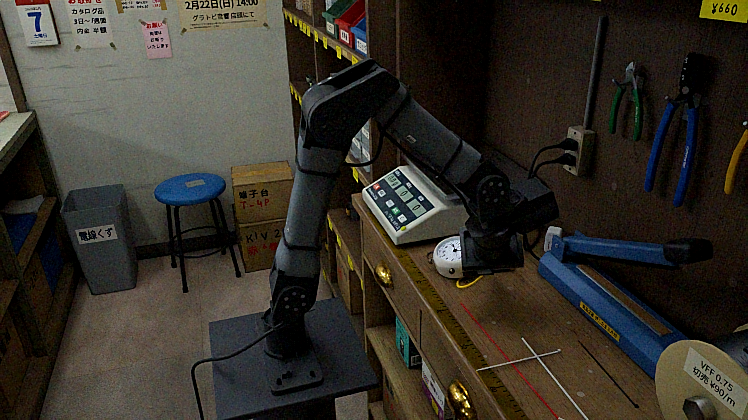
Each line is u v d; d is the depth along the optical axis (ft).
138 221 8.771
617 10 3.076
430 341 3.576
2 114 7.356
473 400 3.034
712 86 2.577
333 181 2.458
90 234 7.711
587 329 3.088
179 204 7.620
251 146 8.795
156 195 7.773
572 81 3.544
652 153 2.886
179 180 8.115
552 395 2.659
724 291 2.688
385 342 5.156
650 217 3.079
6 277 6.168
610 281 3.219
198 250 9.266
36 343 6.555
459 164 2.536
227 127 8.559
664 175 2.936
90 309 7.864
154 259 9.045
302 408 2.783
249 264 8.555
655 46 2.861
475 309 3.276
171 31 7.771
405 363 4.899
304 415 2.808
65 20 7.345
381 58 4.415
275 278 2.663
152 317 7.663
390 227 3.964
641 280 3.223
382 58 4.417
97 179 8.319
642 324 2.865
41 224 7.331
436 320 3.203
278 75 8.454
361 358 2.806
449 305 3.317
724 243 2.646
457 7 4.279
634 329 2.855
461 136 4.765
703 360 1.811
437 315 3.230
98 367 6.793
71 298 8.007
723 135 2.561
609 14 3.139
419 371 4.805
